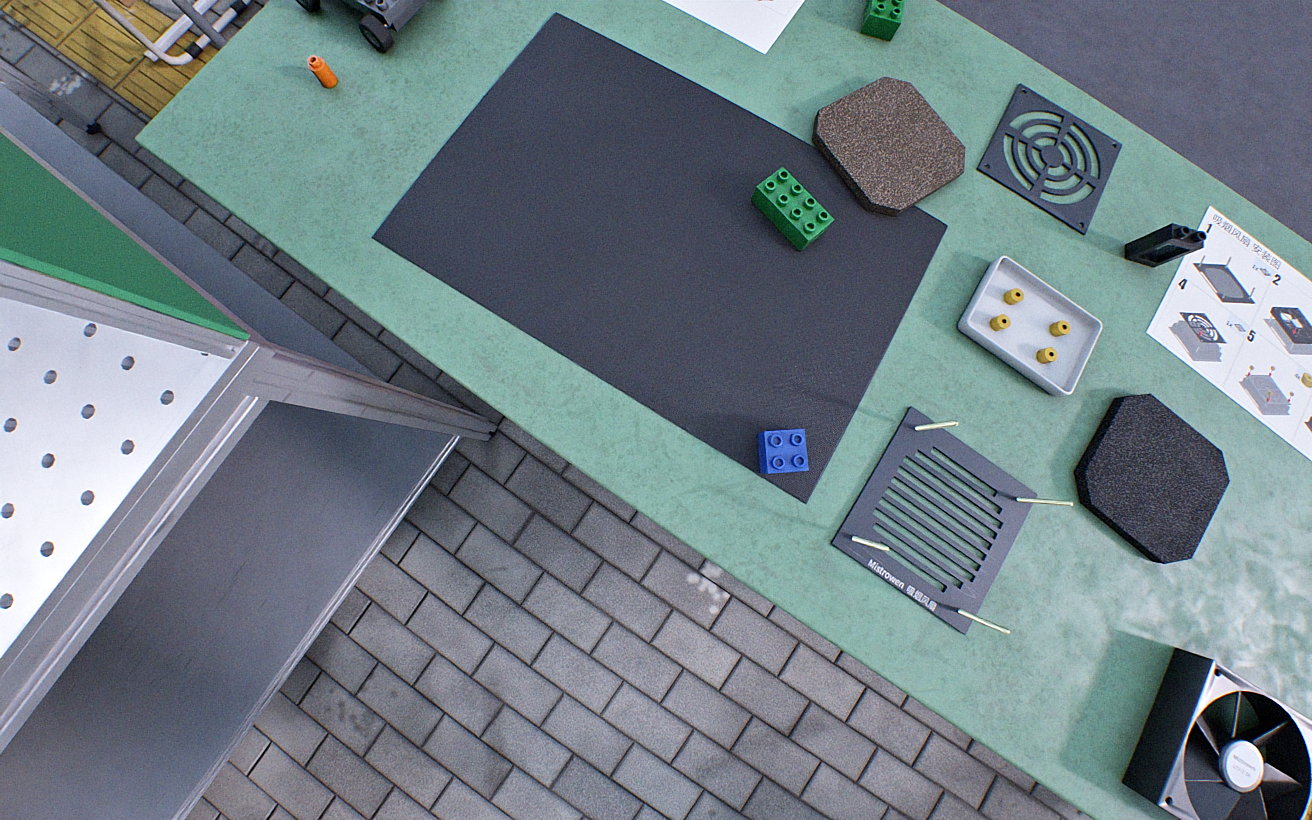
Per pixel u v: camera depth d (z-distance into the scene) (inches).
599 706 38.76
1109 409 13.79
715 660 39.59
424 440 32.90
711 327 13.90
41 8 49.10
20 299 7.99
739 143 14.94
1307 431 13.90
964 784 38.24
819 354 13.85
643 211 14.45
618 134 14.88
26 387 12.68
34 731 28.90
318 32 15.41
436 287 13.97
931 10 16.18
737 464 13.33
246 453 32.41
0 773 28.39
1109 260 14.71
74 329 13.00
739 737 38.65
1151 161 15.41
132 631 30.19
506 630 39.58
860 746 38.61
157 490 13.16
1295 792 11.47
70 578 12.09
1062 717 12.37
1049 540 13.17
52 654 13.62
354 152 14.66
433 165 14.57
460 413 33.15
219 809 36.42
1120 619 12.84
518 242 14.19
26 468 12.30
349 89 15.04
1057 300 14.10
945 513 13.24
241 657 30.16
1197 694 11.66
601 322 13.84
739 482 13.25
